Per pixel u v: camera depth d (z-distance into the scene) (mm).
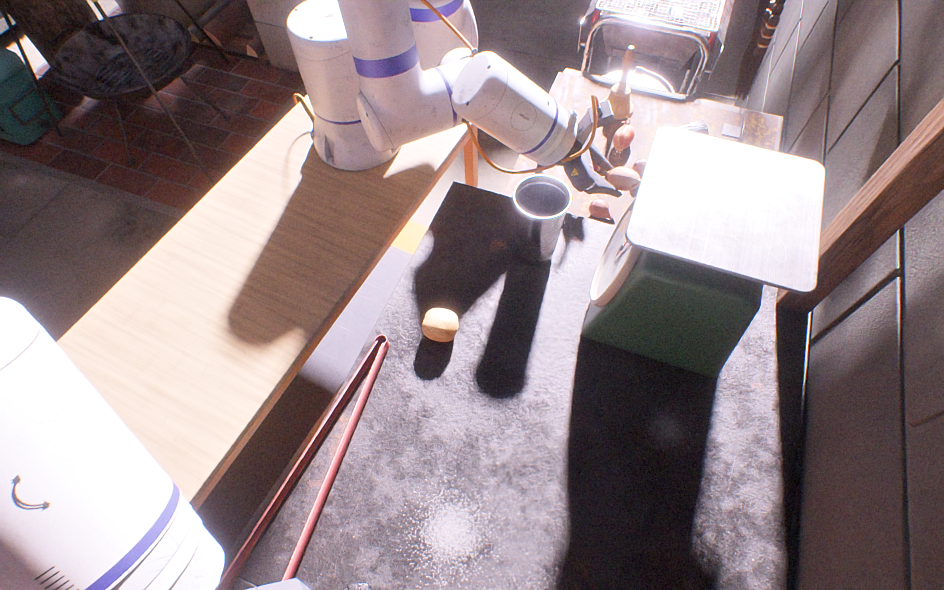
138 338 947
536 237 745
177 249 1047
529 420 694
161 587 272
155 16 1995
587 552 612
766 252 539
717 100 2192
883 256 641
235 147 2084
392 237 1083
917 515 453
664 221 561
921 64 710
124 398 889
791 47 1485
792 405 697
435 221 865
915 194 556
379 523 632
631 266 624
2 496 229
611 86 1326
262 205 1101
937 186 541
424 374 729
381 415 700
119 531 260
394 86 800
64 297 1754
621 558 608
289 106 2212
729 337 621
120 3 2454
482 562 609
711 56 2340
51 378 254
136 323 963
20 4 2033
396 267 1487
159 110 2206
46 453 241
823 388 680
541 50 2381
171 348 936
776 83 1522
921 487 459
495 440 681
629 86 1332
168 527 283
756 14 2492
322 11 960
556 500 642
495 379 724
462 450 675
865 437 559
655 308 628
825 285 705
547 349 745
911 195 559
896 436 511
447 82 850
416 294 795
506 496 645
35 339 257
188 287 1001
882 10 911
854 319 659
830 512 577
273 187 1126
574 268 814
